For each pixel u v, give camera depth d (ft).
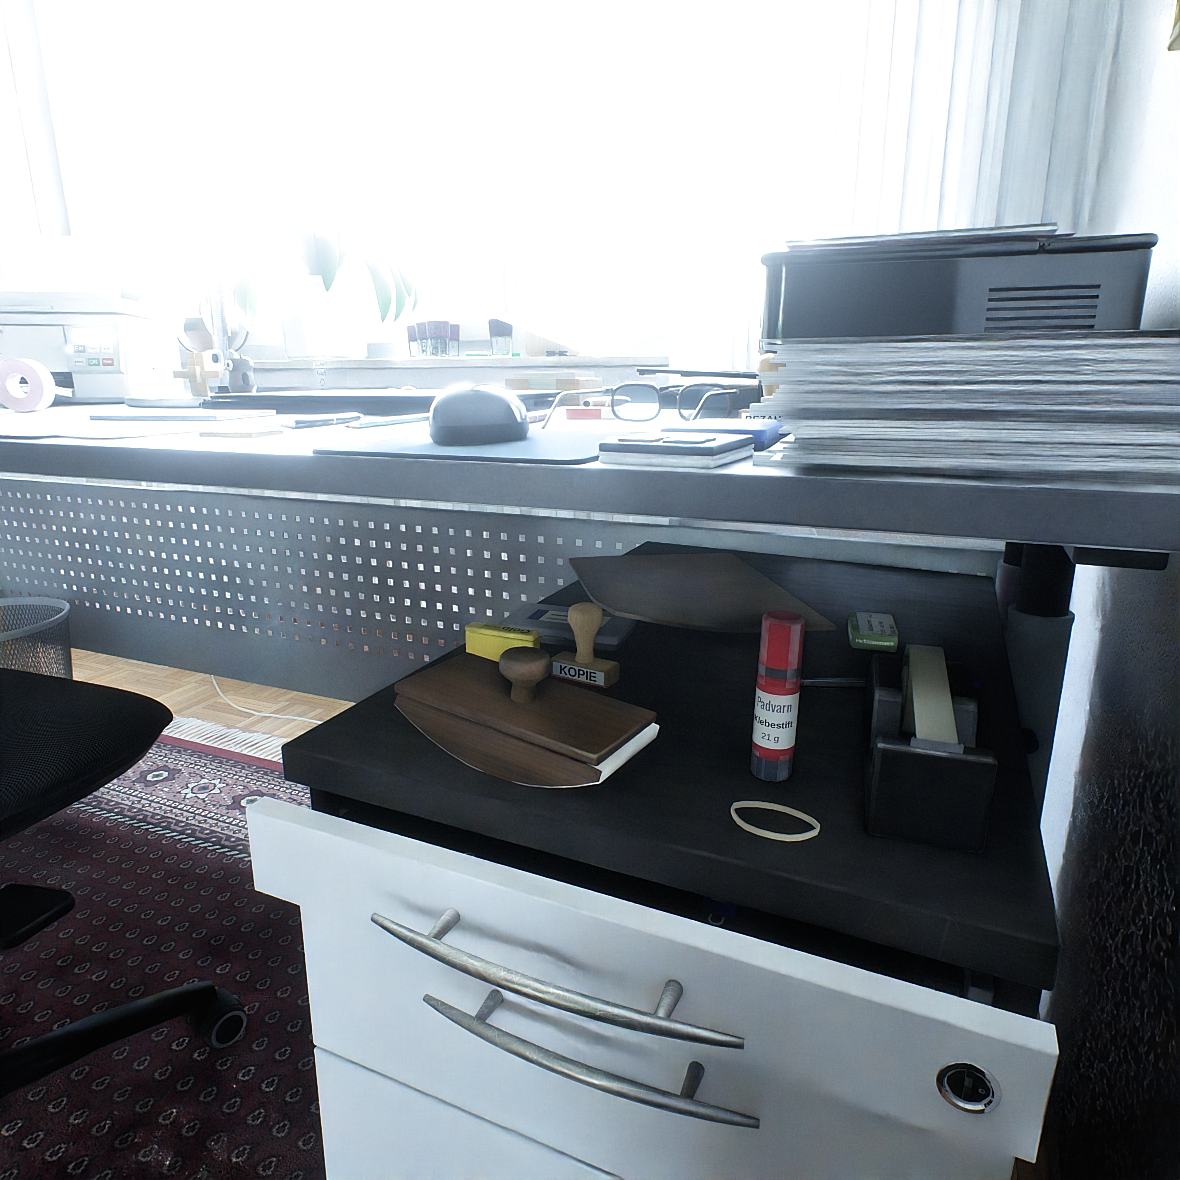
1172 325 2.379
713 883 1.310
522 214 6.779
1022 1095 1.070
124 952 3.759
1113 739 2.535
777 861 1.285
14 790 1.997
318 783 1.630
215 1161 2.758
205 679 7.198
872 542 3.274
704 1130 1.452
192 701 6.716
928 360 1.188
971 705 1.470
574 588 2.834
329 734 1.700
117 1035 2.885
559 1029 1.536
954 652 2.247
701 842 1.333
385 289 6.597
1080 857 2.815
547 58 6.471
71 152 8.645
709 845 1.325
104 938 3.854
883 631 2.255
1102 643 2.841
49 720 2.271
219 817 4.900
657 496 1.360
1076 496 1.112
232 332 7.905
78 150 8.652
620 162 7.027
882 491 1.213
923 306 2.214
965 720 1.468
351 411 3.151
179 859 4.478
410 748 1.643
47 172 8.750
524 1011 1.562
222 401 3.349
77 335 4.361
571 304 6.841
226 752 5.735
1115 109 3.823
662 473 1.347
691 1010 1.256
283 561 4.614
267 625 4.792
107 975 3.616
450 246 49.508
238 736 6.061
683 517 1.352
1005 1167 1.230
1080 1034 2.540
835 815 1.420
